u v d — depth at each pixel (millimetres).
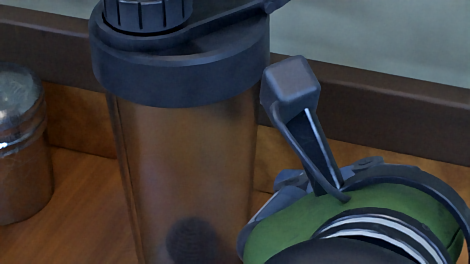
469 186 746
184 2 611
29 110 761
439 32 714
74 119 842
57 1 812
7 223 792
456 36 711
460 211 461
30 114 763
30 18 814
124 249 770
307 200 482
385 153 757
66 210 805
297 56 464
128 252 768
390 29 726
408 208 458
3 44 826
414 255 419
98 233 784
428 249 429
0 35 822
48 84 833
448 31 712
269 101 468
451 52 719
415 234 432
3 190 777
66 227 790
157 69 607
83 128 843
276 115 450
